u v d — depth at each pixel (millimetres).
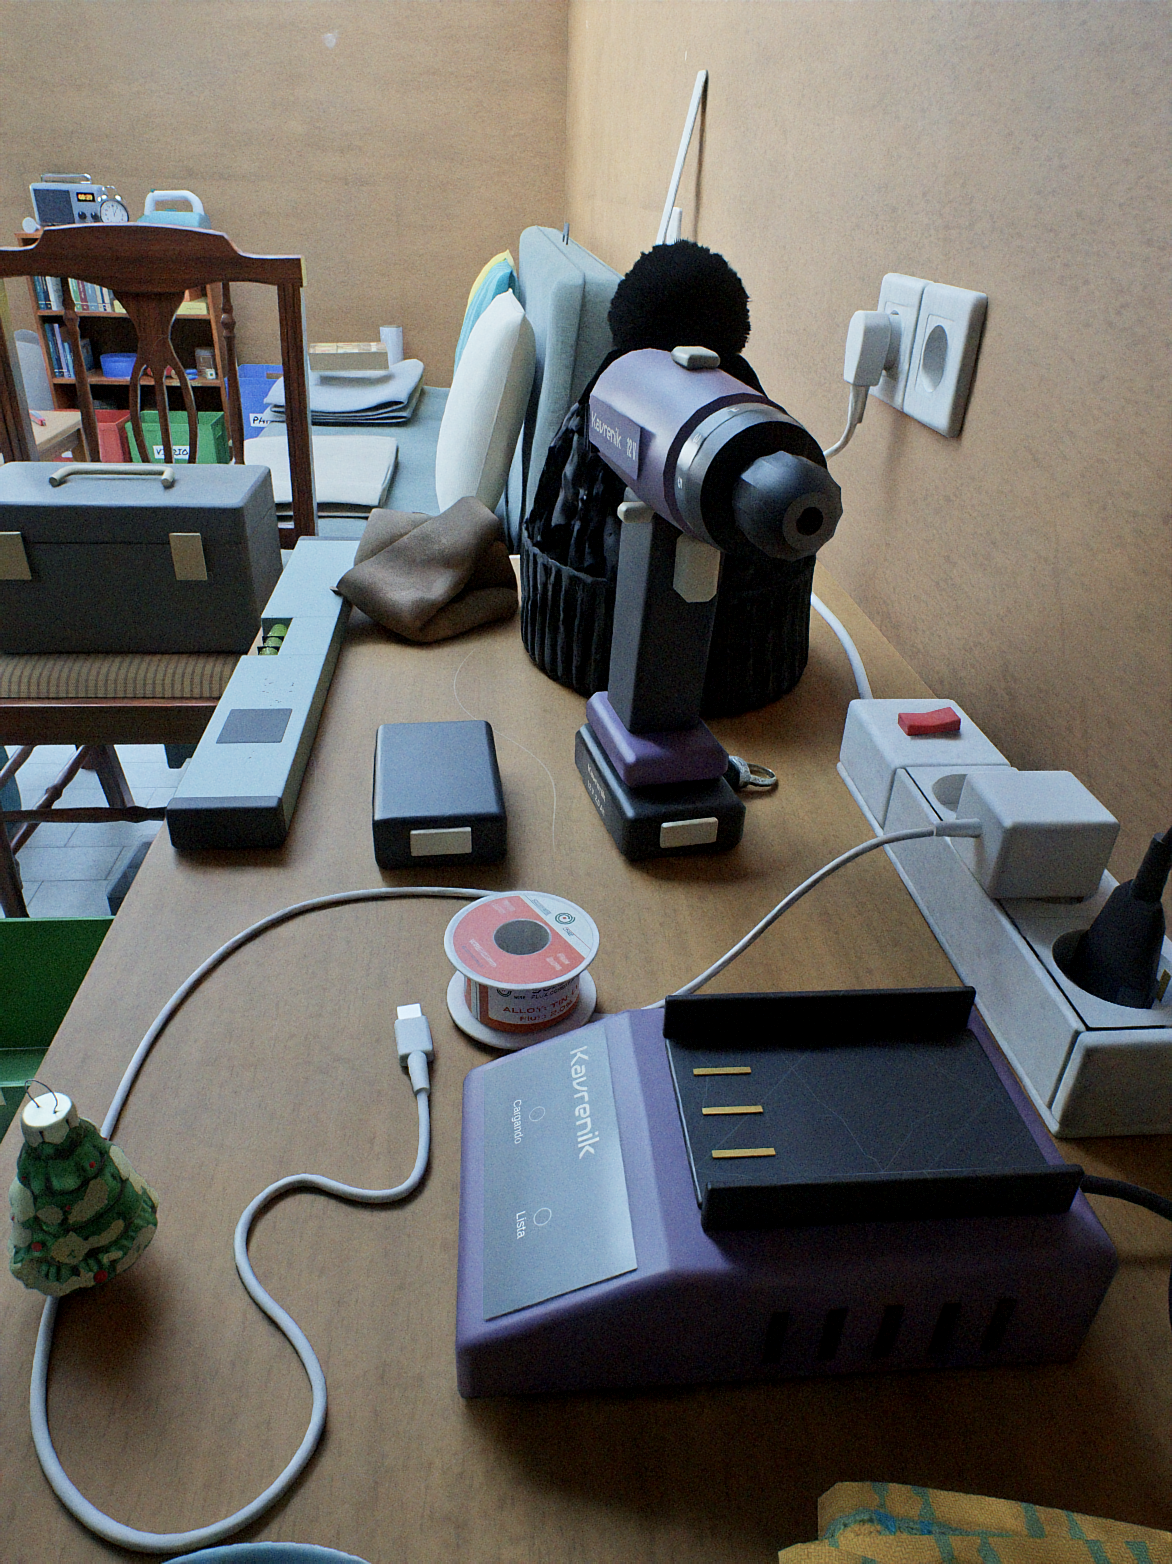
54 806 1894
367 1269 286
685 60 1546
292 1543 209
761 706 596
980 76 623
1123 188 484
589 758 496
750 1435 251
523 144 3931
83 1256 260
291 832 474
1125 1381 266
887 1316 246
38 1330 268
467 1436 249
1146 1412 259
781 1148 263
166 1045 357
